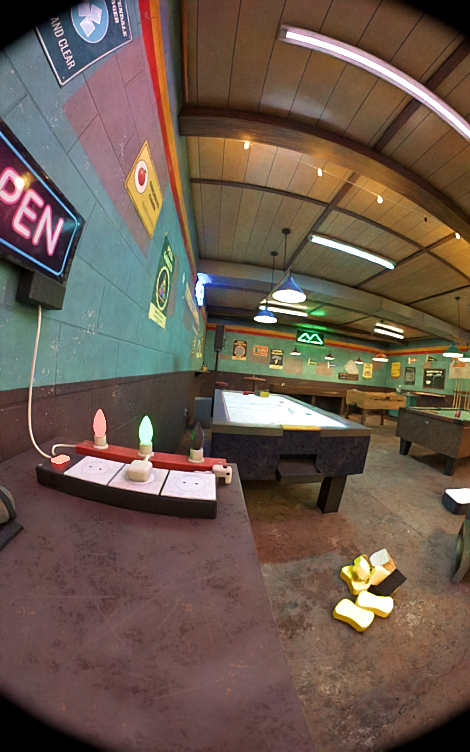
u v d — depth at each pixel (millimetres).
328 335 7088
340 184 1278
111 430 840
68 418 526
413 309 3417
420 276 2332
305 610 651
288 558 1047
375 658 302
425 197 969
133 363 1069
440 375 4927
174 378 2295
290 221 1930
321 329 6908
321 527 1359
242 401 2491
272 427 1325
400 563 854
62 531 182
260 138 873
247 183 1447
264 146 1033
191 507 289
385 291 3144
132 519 256
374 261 2347
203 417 3883
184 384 3113
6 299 258
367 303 3261
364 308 3476
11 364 298
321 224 1859
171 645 87
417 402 5769
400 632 390
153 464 435
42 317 381
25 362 342
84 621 81
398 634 383
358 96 487
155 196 870
